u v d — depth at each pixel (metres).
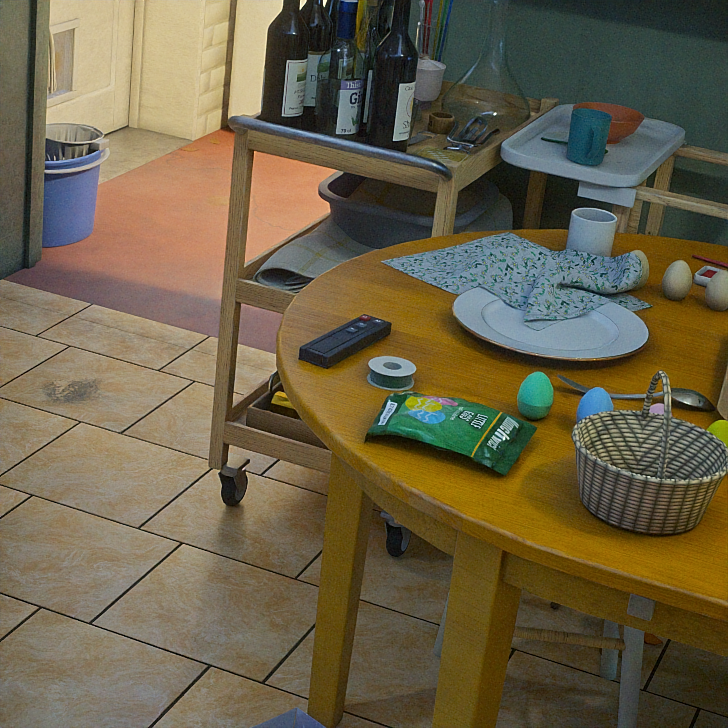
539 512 1.813
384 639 2.914
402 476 1.856
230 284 3.068
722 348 2.317
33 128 4.194
